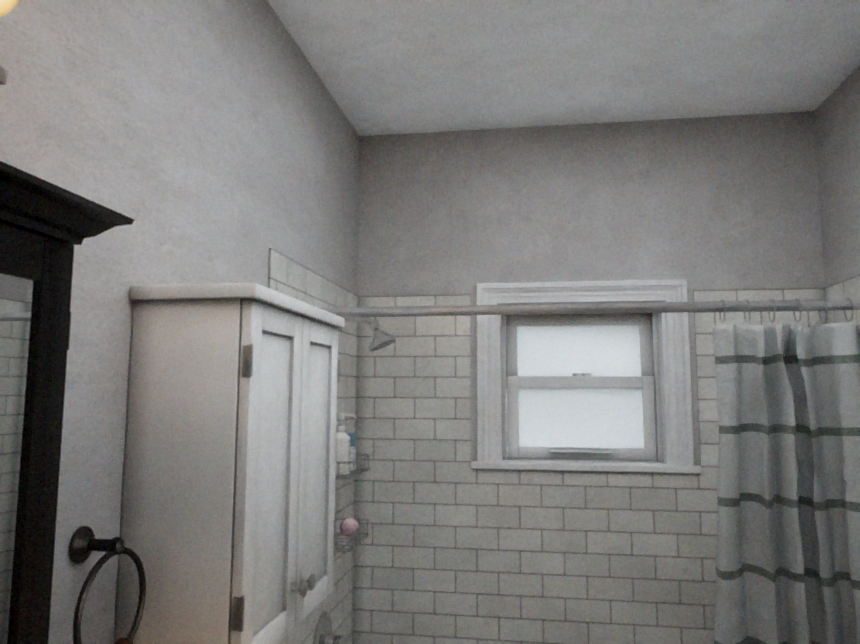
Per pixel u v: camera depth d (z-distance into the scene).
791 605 1.512
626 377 2.505
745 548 1.567
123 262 1.122
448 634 2.401
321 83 2.200
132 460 1.112
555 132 2.558
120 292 1.113
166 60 1.264
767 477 1.521
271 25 1.780
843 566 1.523
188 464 1.096
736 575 1.523
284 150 1.862
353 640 2.449
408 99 2.341
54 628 0.951
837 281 2.255
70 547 0.979
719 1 1.750
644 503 2.350
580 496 2.385
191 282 1.345
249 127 1.632
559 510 2.391
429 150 2.627
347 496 2.404
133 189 1.153
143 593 1.059
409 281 2.579
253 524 1.104
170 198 1.271
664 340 2.411
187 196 1.334
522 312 1.671
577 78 2.180
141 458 1.110
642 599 2.316
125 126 1.133
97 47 1.063
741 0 1.745
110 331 1.085
